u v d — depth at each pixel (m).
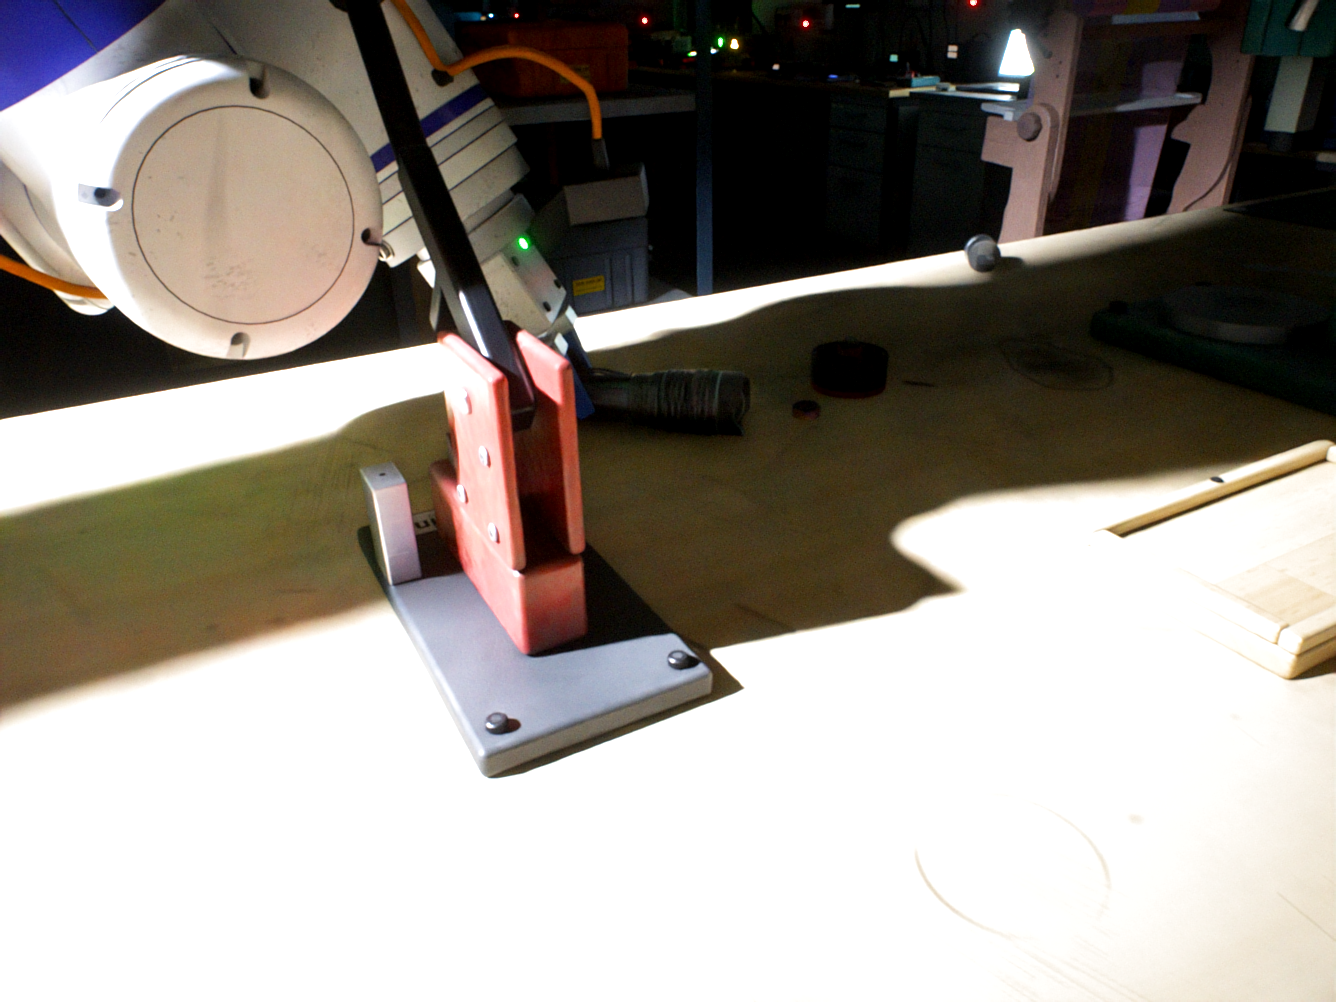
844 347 0.622
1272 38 0.579
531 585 0.349
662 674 0.353
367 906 0.280
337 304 0.350
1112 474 0.515
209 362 2.574
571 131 7.200
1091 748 0.330
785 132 5.975
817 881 0.284
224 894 0.285
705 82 1.882
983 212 3.852
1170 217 1.073
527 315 0.529
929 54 4.689
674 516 0.485
